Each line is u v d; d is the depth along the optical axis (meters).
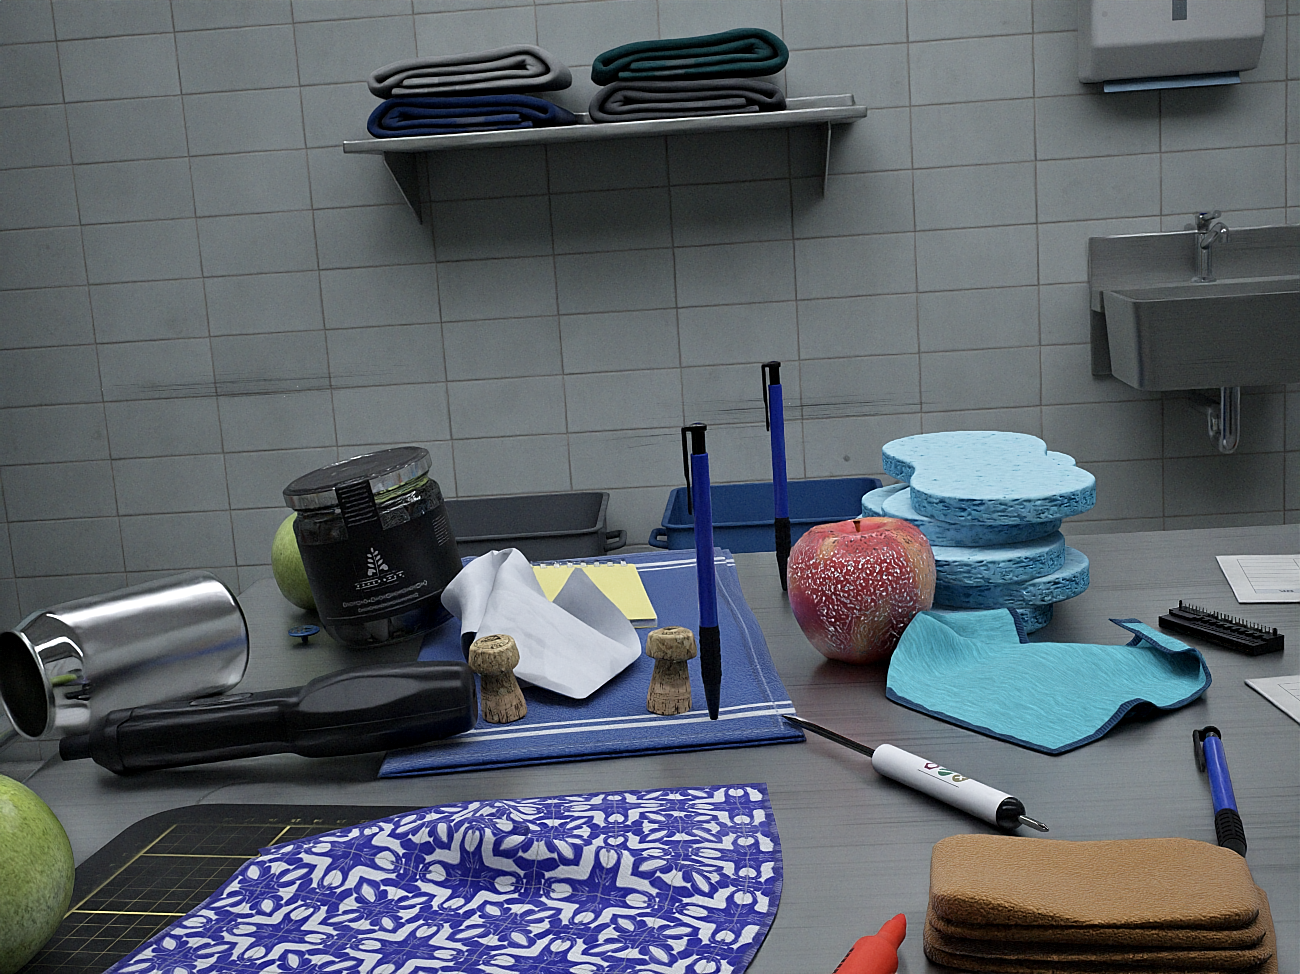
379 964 0.536
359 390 3.070
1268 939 0.504
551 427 3.064
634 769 0.709
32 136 3.011
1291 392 2.982
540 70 2.691
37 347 3.088
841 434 3.038
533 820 0.648
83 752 0.741
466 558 1.086
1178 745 0.694
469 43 2.938
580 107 2.950
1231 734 0.703
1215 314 2.627
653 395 3.043
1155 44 2.754
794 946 0.539
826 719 0.756
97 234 3.039
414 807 0.674
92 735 0.738
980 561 0.854
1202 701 0.746
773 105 2.681
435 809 0.667
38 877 0.527
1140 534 1.071
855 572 0.805
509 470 3.084
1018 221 2.948
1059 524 0.903
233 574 3.151
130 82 2.983
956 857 0.542
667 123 2.652
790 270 2.985
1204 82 2.808
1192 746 0.692
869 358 3.009
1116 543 1.052
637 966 0.523
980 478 0.909
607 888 0.574
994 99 2.911
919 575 0.815
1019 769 0.680
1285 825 0.607
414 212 2.943
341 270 3.029
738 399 3.035
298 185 3.003
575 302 3.017
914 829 0.626
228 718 0.732
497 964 0.531
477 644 0.772
